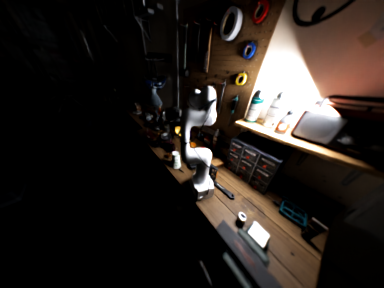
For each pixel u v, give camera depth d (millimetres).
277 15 664
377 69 546
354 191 669
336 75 601
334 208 715
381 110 562
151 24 1530
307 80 657
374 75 552
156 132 1378
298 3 632
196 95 668
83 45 4718
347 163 519
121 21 1828
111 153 2515
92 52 4887
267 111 727
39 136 2912
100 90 5387
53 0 4181
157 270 1219
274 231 642
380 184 618
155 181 1679
